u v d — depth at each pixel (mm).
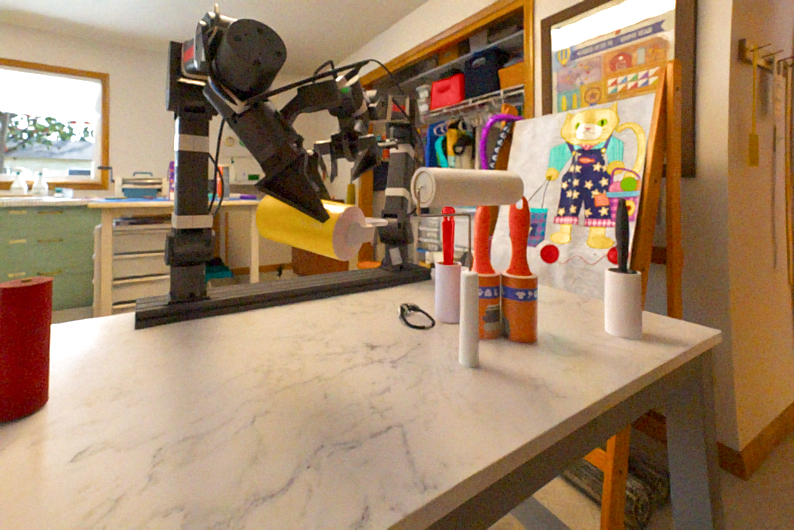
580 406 383
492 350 516
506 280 555
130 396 399
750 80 1376
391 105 781
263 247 4203
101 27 3126
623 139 1214
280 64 358
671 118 1130
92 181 3421
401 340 551
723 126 1277
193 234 633
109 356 495
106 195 3430
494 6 2124
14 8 2853
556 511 1090
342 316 656
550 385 423
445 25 2511
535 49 1904
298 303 731
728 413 1278
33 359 371
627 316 559
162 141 3673
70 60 3301
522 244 553
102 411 374
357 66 402
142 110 3583
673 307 1126
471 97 2759
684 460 602
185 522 252
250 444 324
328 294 773
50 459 314
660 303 1427
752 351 1360
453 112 3222
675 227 1132
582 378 440
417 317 652
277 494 272
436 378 438
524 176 1528
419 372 453
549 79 1802
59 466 306
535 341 544
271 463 301
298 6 2759
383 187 3787
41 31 3206
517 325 542
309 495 271
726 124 1271
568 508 1101
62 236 2840
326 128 4304
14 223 2710
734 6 1283
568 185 1339
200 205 638
